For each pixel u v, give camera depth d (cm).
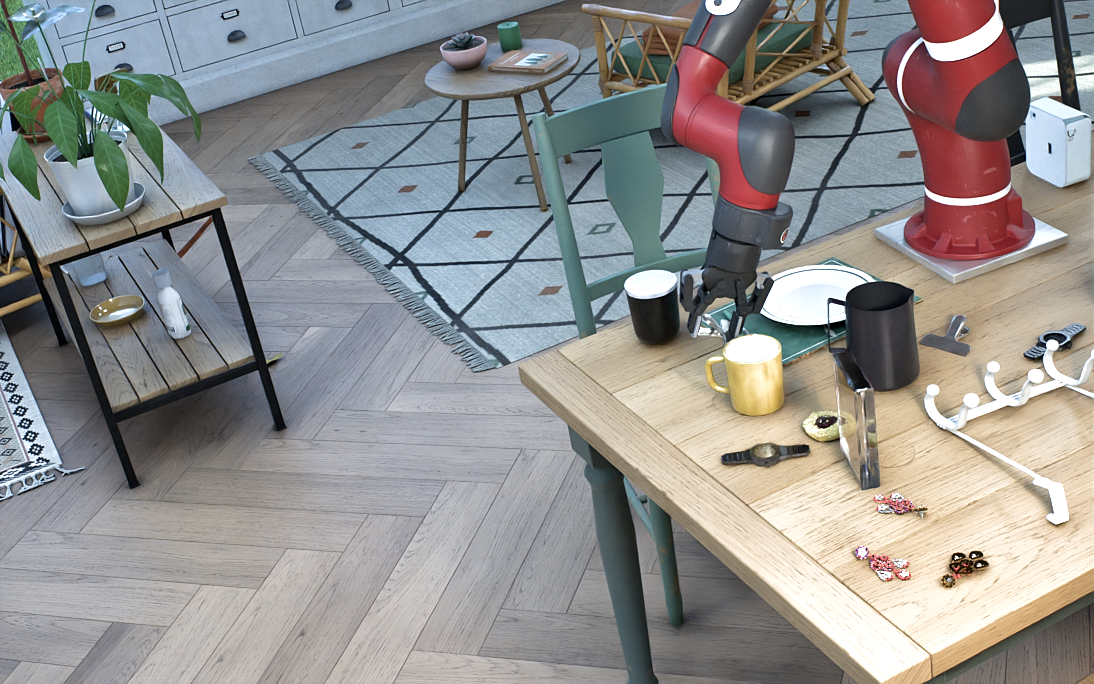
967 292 229.5
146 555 333.4
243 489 351.2
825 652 168.5
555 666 279.1
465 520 325.5
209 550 331.1
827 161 464.0
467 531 321.8
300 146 553.7
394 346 402.6
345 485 345.6
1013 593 167.7
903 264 240.8
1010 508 181.2
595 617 289.7
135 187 350.1
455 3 646.4
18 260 441.1
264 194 517.8
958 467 190.2
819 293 234.4
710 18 202.6
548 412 359.8
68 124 314.4
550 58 457.2
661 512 270.0
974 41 199.6
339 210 492.6
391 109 575.9
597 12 491.8
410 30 640.3
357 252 460.3
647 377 222.4
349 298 433.4
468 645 288.5
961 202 234.5
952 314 224.4
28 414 400.4
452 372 384.8
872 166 455.3
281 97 611.3
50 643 310.4
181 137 586.6
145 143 326.0
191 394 358.2
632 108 286.4
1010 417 198.2
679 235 434.1
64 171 331.6
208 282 459.5
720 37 201.8
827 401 208.7
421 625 296.1
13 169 319.3
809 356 220.2
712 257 205.9
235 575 321.2
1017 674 258.3
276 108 599.6
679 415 211.7
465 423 361.5
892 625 166.3
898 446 196.4
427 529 324.8
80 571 332.0
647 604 290.7
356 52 632.4
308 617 304.2
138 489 358.7
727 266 204.8
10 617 320.8
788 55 479.4
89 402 402.3
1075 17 542.7
